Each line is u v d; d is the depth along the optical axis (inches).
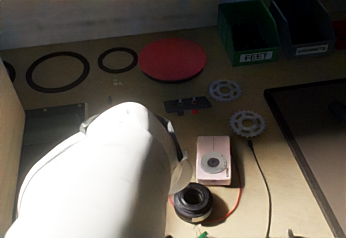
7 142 23.27
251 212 24.22
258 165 26.54
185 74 31.17
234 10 36.83
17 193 25.14
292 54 34.19
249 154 27.41
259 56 33.78
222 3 36.24
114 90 32.70
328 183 24.94
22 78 34.28
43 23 36.21
